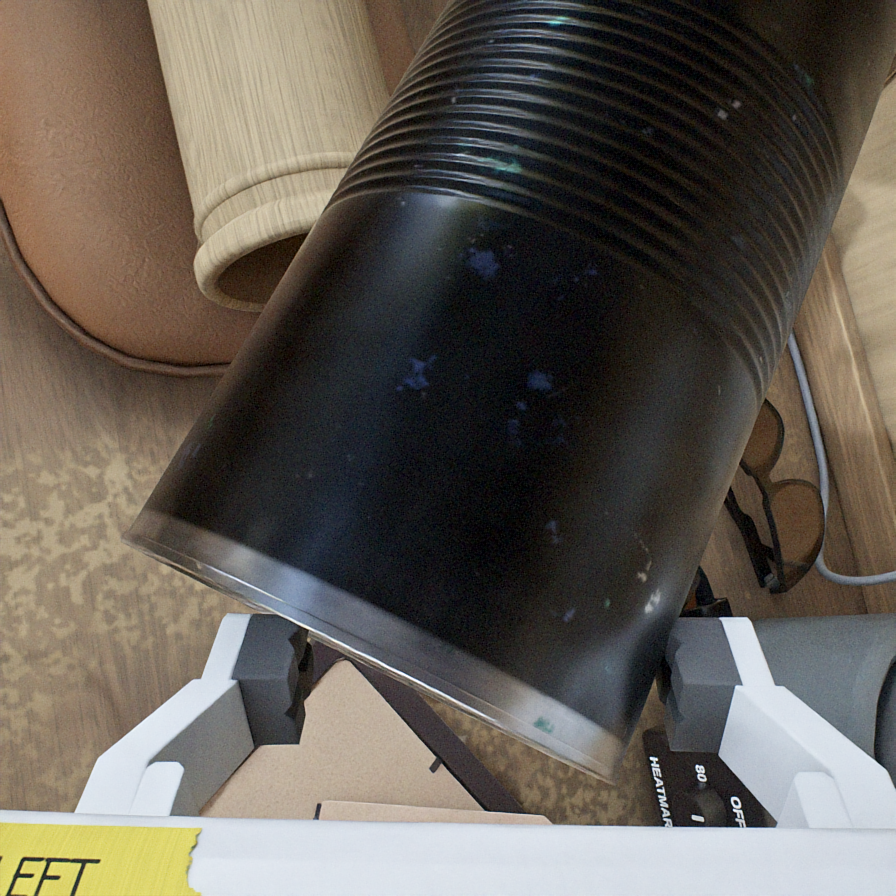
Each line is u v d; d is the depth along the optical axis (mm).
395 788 405
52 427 375
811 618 511
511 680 117
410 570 116
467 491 120
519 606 119
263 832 108
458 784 420
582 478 125
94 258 343
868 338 609
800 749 125
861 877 99
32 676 350
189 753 135
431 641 114
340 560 117
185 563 123
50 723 350
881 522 592
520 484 122
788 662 467
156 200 358
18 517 361
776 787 133
